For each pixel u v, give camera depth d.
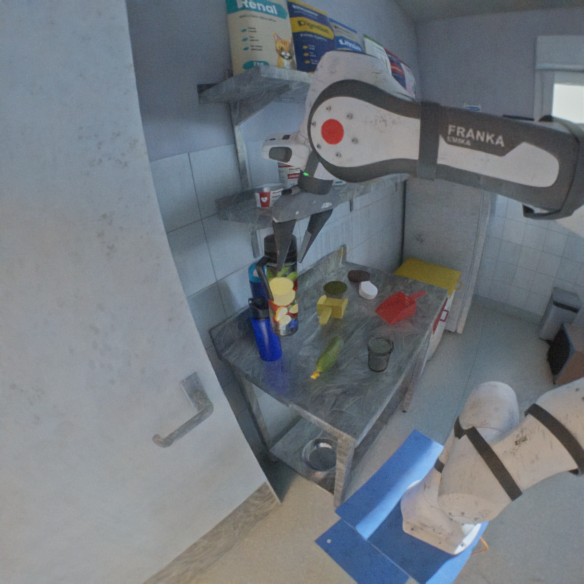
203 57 0.535
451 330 1.981
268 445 1.190
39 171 0.220
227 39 0.555
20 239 0.226
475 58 1.272
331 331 0.915
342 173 0.230
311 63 0.602
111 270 0.341
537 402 0.240
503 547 0.657
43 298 0.267
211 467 0.627
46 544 0.275
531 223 1.608
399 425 1.417
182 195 0.649
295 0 0.508
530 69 1.054
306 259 1.129
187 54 0.500
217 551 0.793
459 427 0.339
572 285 1.501
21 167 0.201
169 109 0.538
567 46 0.763
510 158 0.134
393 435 1.367
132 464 0.431
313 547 0.884
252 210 0.668
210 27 0.503
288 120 0.840
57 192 0.248
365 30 0.981
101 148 0.274
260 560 0.841
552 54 0.850
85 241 0.299
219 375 0.932
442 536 0.388
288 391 0.717
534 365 1.506
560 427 0.185
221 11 0.497
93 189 0.286
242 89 0.507
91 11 0.177
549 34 0.838
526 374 1.465
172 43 0.458
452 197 1.537
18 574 0.223
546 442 0.196
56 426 0.301
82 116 0.236
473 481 0.238
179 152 0.606
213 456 0.621
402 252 2.071
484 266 2.086
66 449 0.316
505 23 0.978
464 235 1.596
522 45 0.995
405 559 0.377
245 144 0.742
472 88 1.428
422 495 0.414
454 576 0.314
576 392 0.191
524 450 0.214
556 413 0.201
